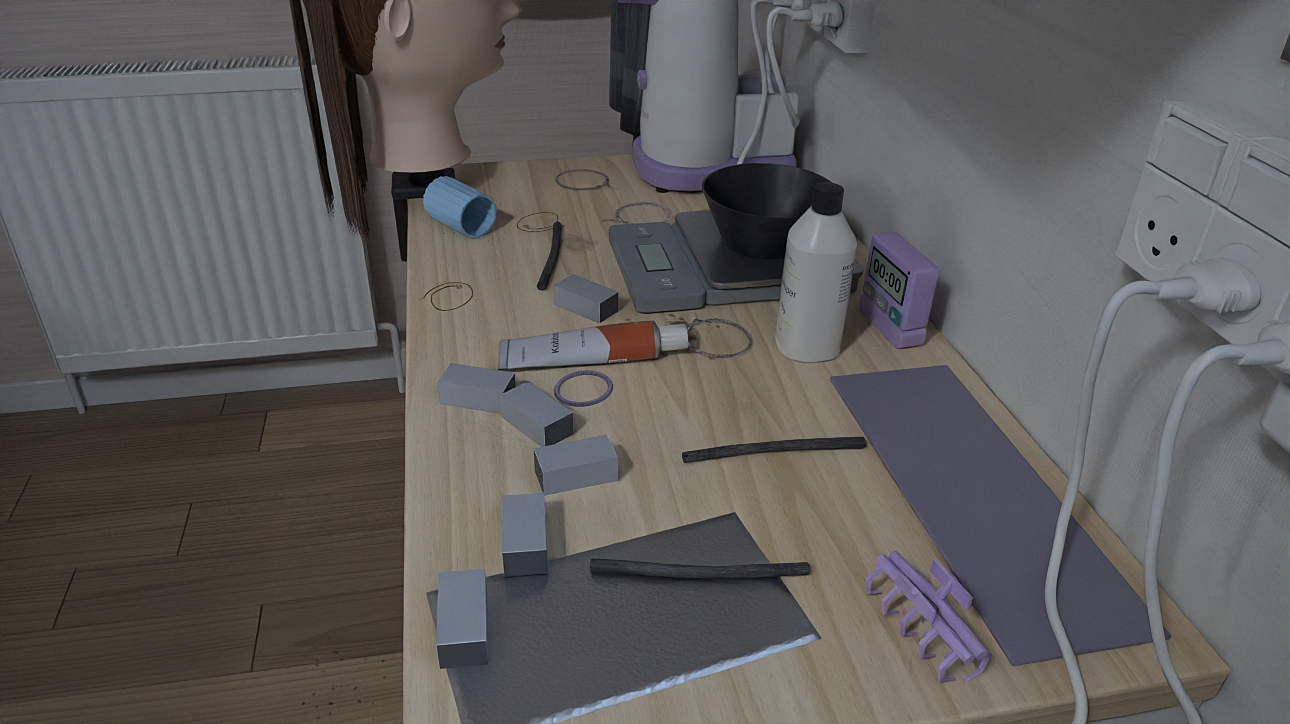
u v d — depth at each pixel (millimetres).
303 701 1412
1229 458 506
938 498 619
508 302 829
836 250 704
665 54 968
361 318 1931
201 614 1546
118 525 1713
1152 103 538
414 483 627
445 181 937
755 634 527
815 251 704
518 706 485
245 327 1892
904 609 544
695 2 933
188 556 1653
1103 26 572
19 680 1427
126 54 1658
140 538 1687
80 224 1712
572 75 1838
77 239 1730
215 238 1777
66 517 1727
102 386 1991
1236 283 447
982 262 734
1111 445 602
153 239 1759
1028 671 509
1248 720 508
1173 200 499
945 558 575
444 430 675
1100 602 546
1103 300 597
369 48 882
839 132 982
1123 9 554
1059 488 636
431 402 703
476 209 953
